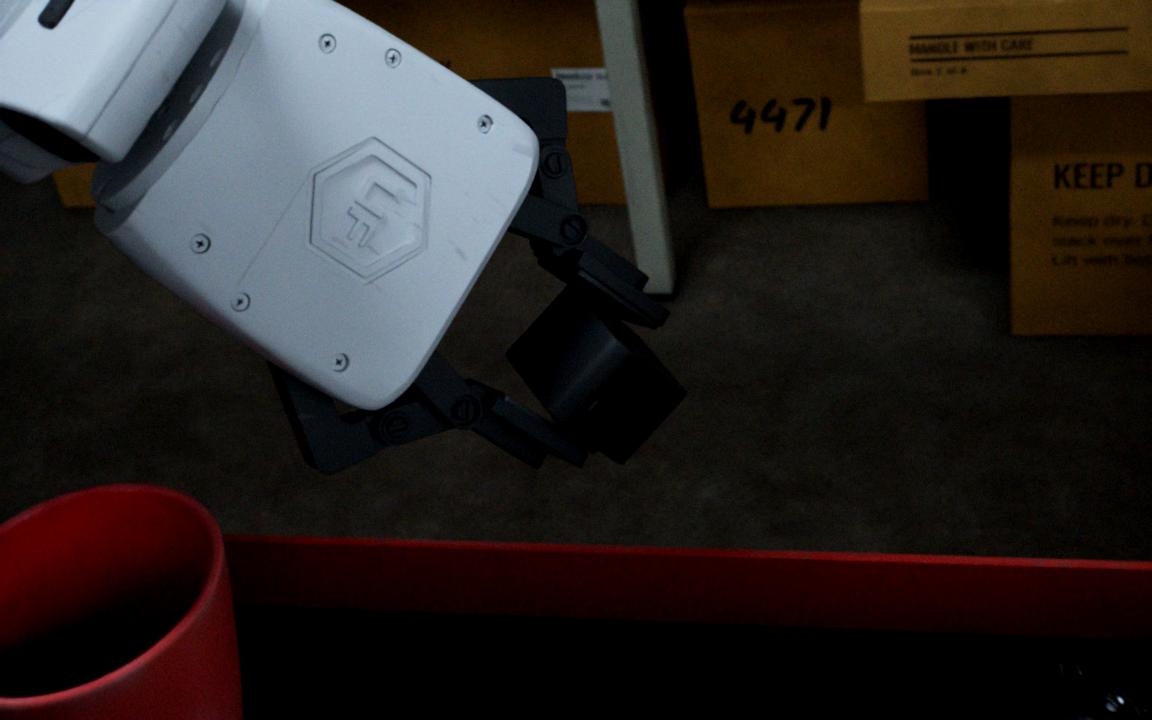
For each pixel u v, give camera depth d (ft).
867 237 7.460
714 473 6.424
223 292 1.623
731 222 7.685
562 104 1.839
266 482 6.723
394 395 1.708
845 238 7.476
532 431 1.820
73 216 8.477
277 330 1.648
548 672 2.282
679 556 2.244
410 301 1.700
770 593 2.255
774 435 6.544
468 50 7.576
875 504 6.185
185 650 2.012
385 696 2.287
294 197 1.636
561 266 1.859
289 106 1.628
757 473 6.393
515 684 2.274
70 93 1.357
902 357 6.802
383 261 1.683
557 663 2.292
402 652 2.345
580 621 2.346
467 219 1.720
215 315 1.640
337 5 1.673
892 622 2.248
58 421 7.204
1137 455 6.203
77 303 7.874
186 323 7.636
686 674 2.248
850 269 7.297
